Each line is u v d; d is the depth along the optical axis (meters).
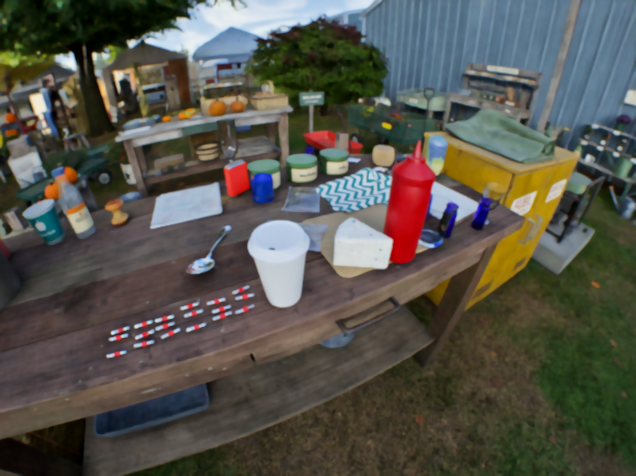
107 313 0.411
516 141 1.012
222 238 0.605
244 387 0.884
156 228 0.644
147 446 0.673
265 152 2.914
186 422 0.759
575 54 2.957
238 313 0.423
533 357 1.122
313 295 0.462
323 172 0.910
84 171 2.708
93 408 0.375
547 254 1.682
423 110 6.487
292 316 0.424
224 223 0.658
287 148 2.892
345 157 0.874
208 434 0.733
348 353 1.007
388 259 0.530
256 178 0.751
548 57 3.357
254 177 0.747
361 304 0.469
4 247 0.512
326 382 0.906
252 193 0.738
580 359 1.070
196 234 0.619
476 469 0.760
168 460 0.652
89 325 0.385
